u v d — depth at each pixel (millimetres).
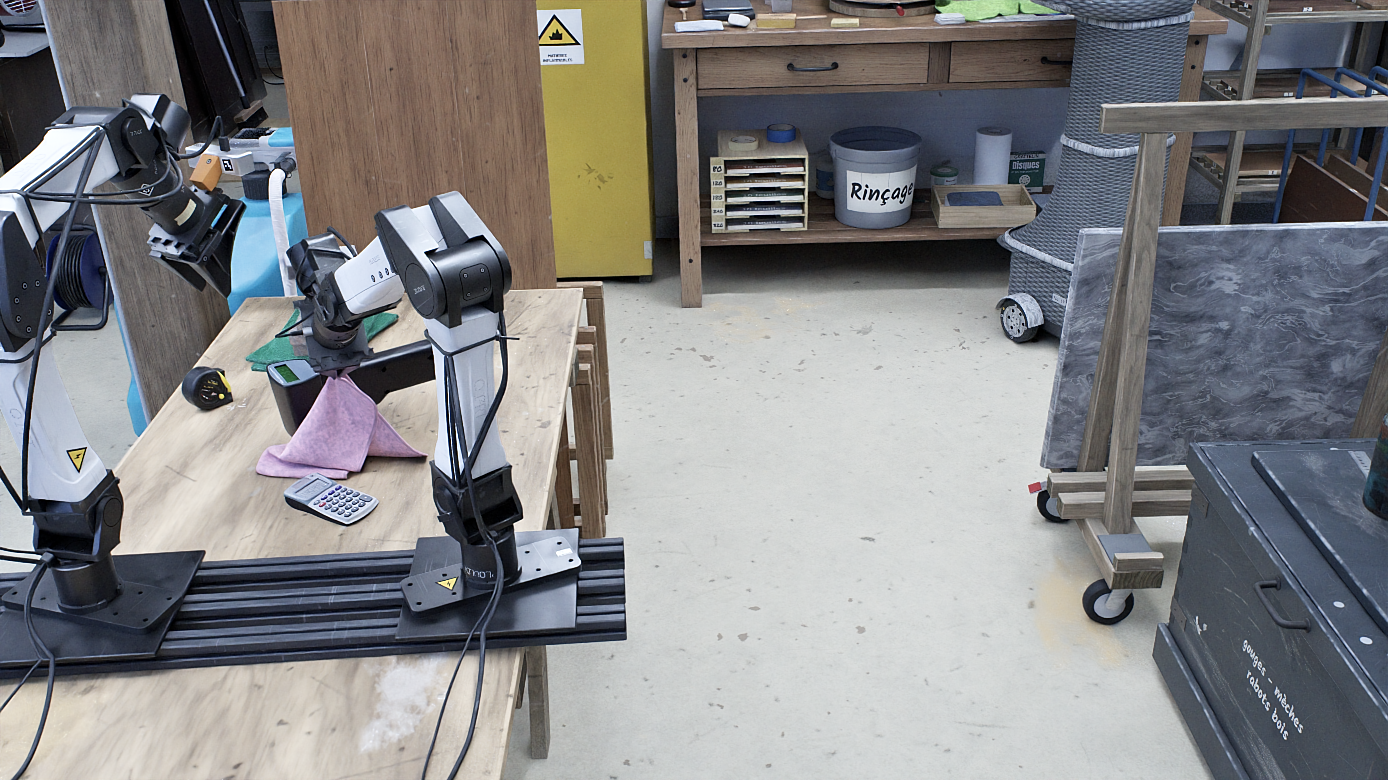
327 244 1515
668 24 3682
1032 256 3623
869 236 3964
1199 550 2191
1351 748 1688
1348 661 1665
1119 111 2242
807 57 3644
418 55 2321
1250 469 2101
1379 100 2238
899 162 3909
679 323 3894
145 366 2276
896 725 2291
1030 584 2660
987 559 2744
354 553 1528
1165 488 2641
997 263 4273
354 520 1639
